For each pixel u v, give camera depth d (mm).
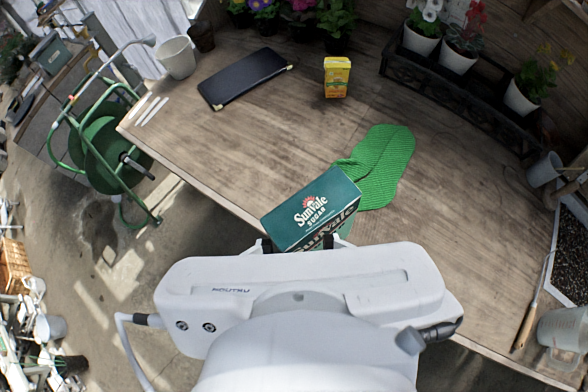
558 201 431
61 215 1472
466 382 898
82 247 1360
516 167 481
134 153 1009
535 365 303
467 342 367
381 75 587
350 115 561
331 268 159
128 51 1394
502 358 336
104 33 825
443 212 465
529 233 421
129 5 881
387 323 120
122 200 1451
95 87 1175
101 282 1266
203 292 146
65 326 1150
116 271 1286
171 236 1336
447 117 544
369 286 139
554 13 238
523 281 386
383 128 537
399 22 633
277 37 693
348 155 525
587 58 236
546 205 428
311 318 81
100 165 855
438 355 989
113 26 1137
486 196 465
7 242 1210
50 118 972
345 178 217
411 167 504
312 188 218
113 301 1220
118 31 1187
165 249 1312
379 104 568
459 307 118
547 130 507
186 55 591
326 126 555
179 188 1436
